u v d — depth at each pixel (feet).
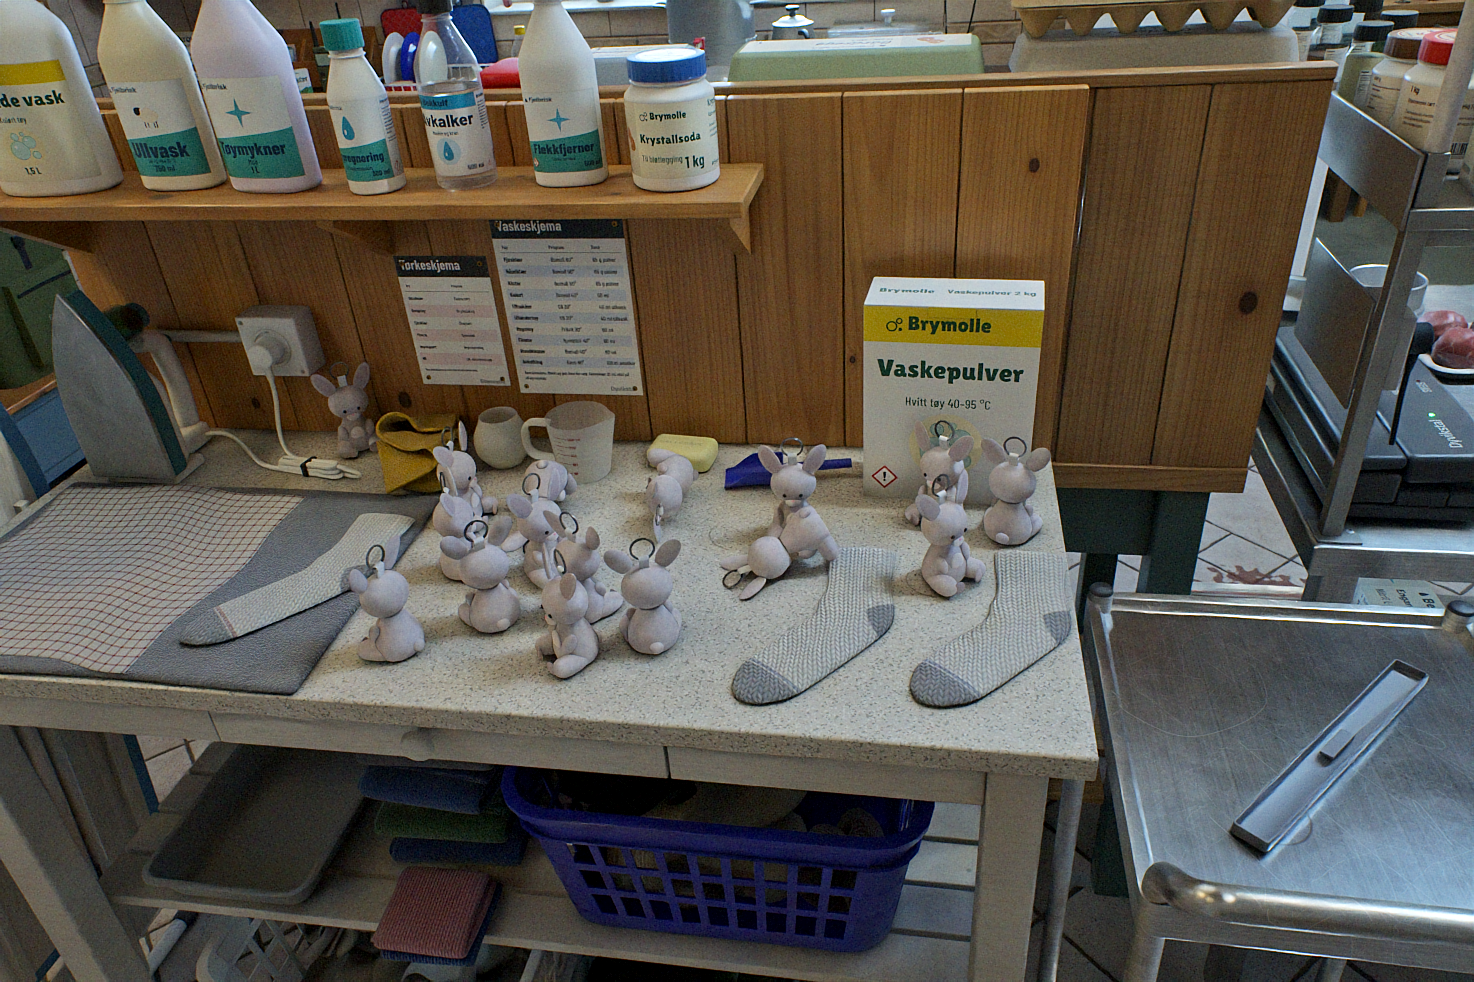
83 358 4.320
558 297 4.428
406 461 4.408
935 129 3.833
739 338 4.395
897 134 3.864
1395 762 3.082
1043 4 3.803
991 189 3.910
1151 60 3.843
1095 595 3.696
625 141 4.043
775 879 4.327
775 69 4.079
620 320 4.436
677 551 3.371
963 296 3.812
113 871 4.861
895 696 3.242
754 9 10.720
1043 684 3.249
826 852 3.746
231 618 3.691
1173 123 3.830
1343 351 3.750
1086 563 6.795
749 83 4.026
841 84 3.941
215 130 3.950
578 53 3.632
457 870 4.563
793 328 4.328
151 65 3.873
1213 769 3.096
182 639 3.626
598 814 3.896
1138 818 2.912
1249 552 8.698
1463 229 3.283
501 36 11.274
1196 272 4.090
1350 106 3.751
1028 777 3.206
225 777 5.085
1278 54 3.775
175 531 4.257
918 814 3.807
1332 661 3.453
